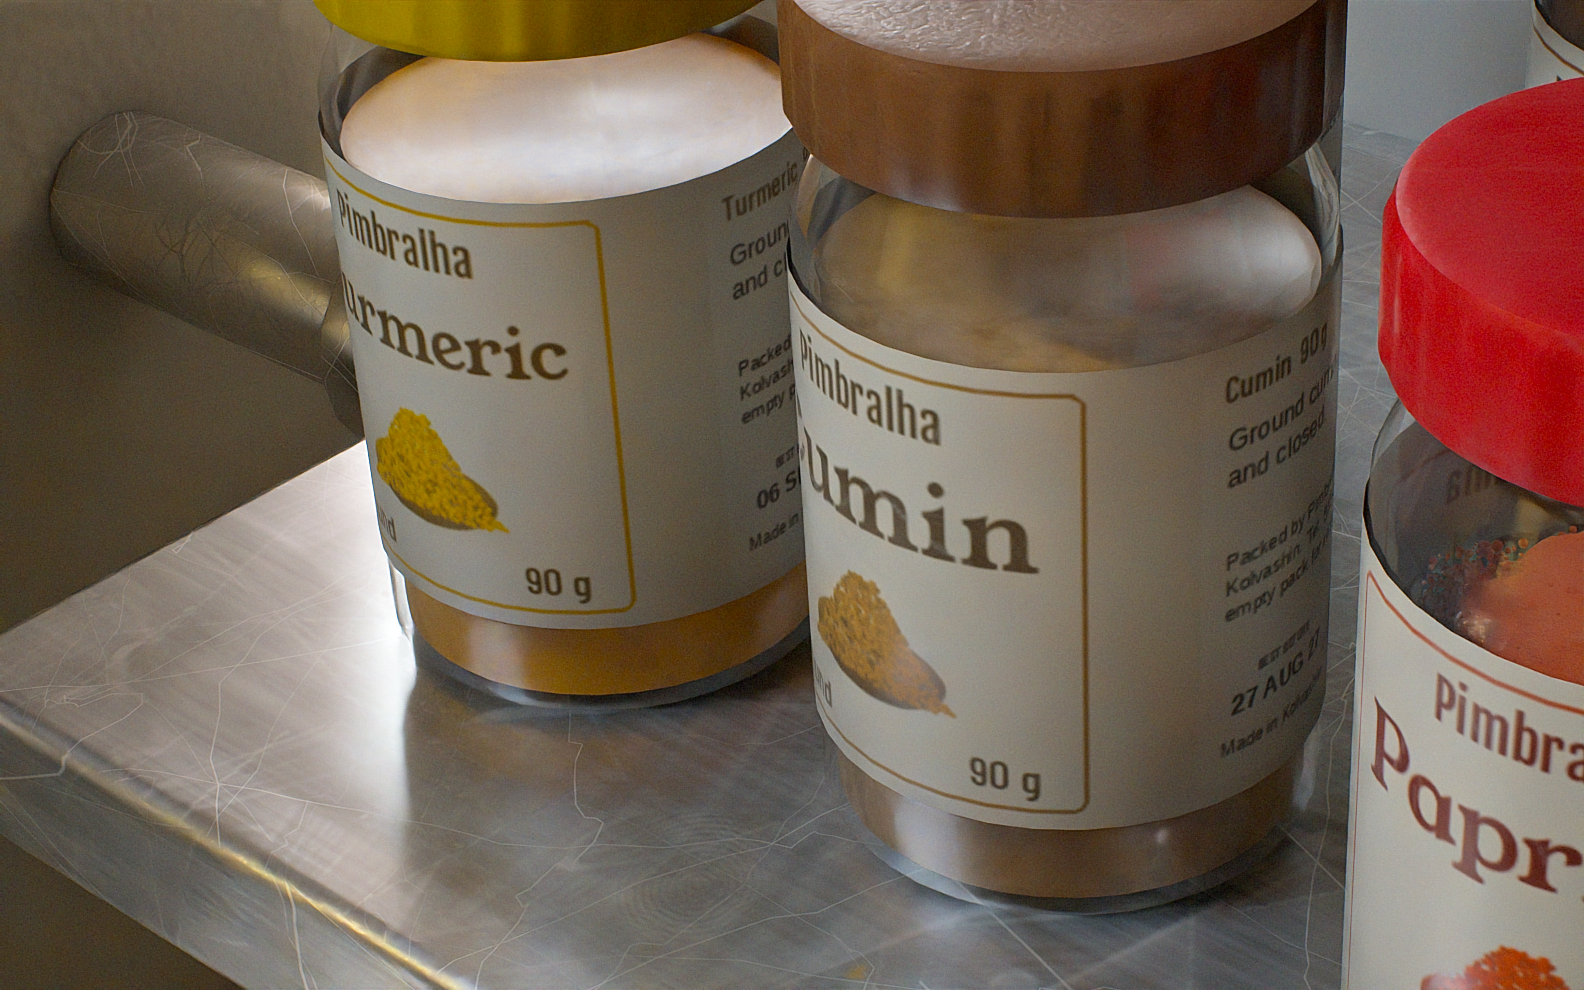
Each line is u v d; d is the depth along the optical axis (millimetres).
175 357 600
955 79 308
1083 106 307
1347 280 486
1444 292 268
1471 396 268
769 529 394
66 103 562
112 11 563
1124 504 330
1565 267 267
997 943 360
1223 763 353
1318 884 366
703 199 365
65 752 402
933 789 356
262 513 445
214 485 618
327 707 405
